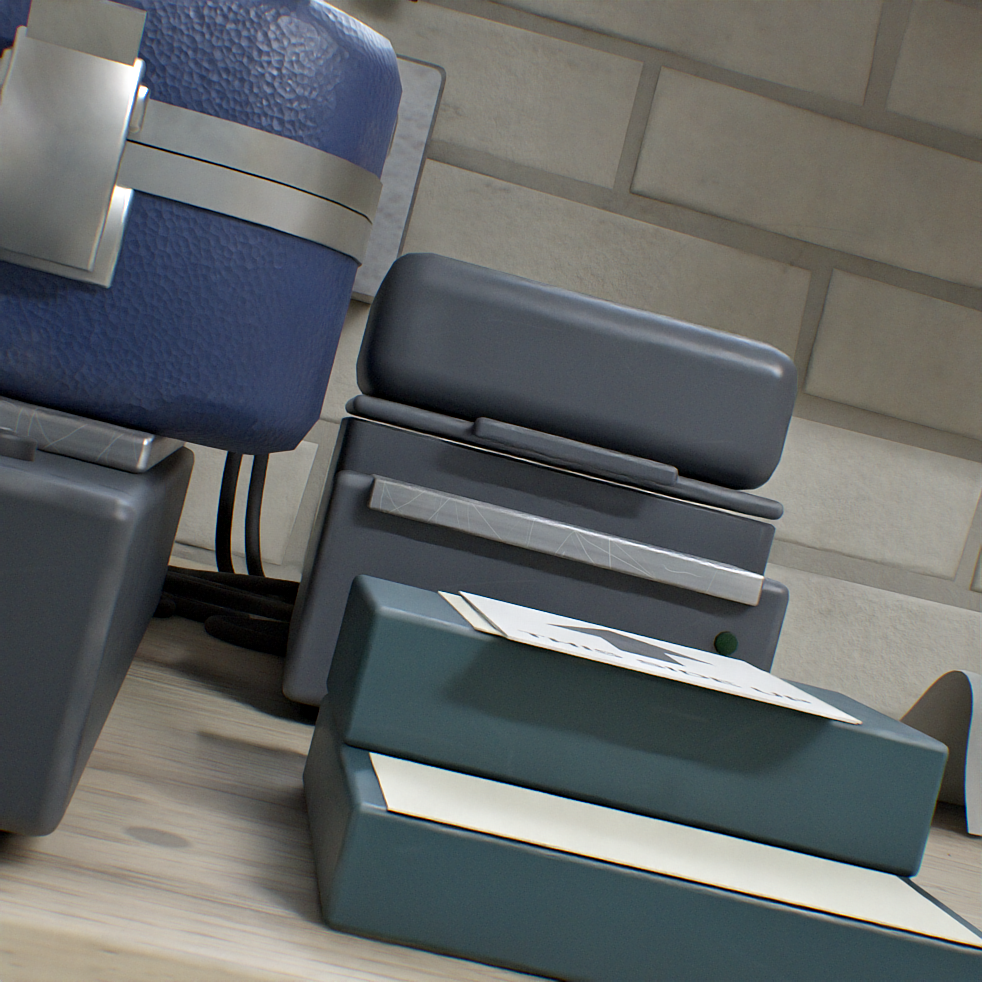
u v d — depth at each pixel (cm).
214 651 66.0
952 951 34.9
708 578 54.9
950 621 104.4
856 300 103.0
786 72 102.1
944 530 104.2
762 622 55.6
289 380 43.1
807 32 102.2
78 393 41.7
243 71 41.6
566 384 59.4
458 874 33.7
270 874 36.5
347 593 54.5
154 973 30.2
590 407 59.5
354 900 33.5
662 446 59.8
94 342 41.4
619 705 39.5
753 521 59.0
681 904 34.2
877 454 103.6
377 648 38.9
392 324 59.0
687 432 59.7
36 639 31.7
